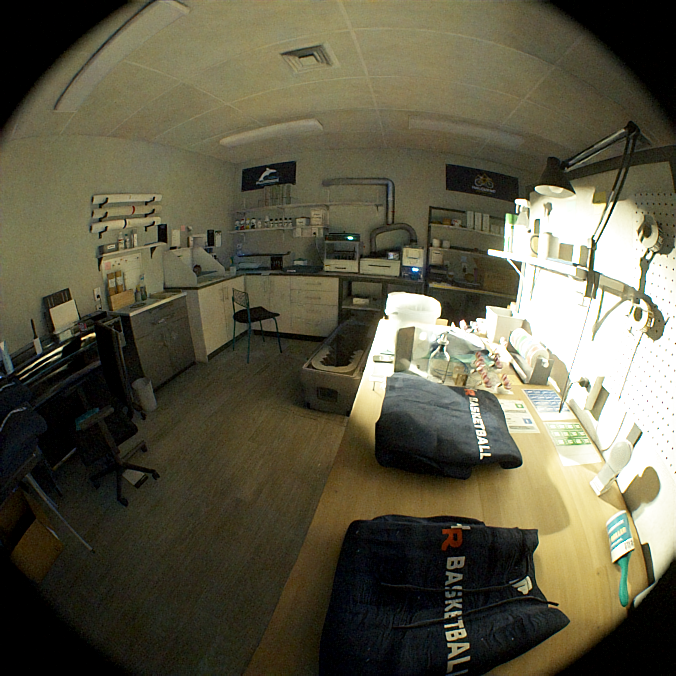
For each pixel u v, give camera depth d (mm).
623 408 363
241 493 1294
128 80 574
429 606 178
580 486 343
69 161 876
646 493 169
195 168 2587
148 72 610
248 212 3643
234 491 1300
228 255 3807
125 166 1561
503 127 1536
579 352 630
